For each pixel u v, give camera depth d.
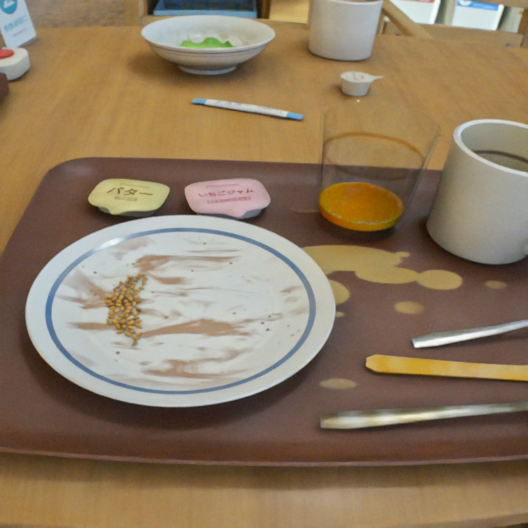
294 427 0.274
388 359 0.305
